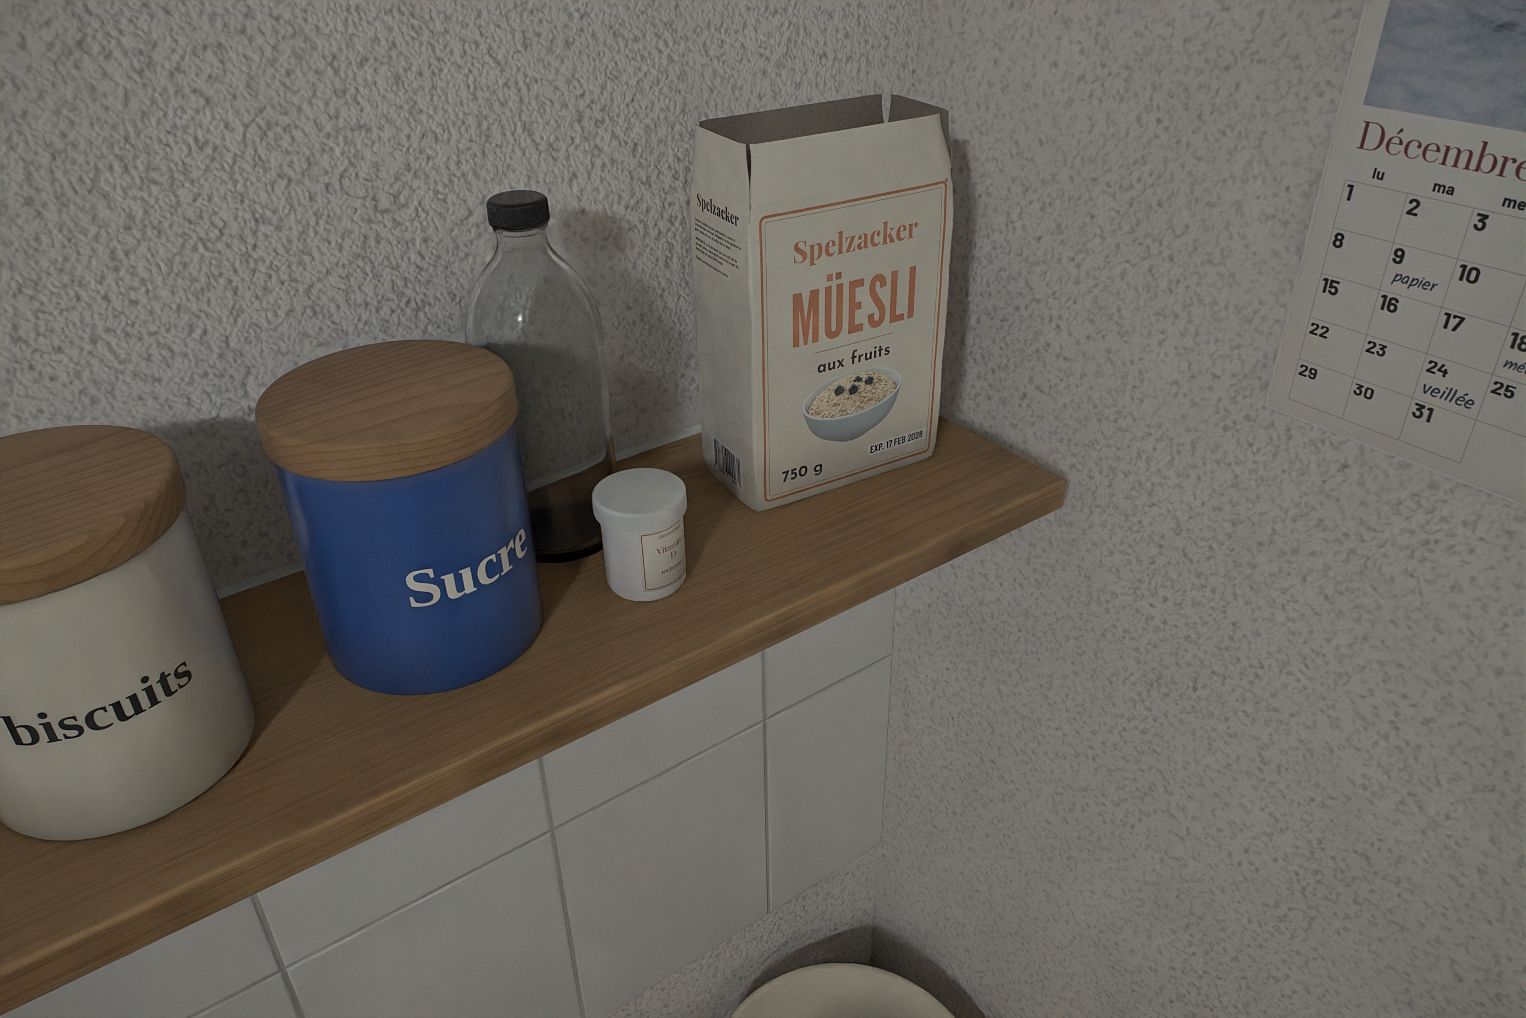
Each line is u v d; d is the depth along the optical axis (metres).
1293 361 0.602
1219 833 0.768
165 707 0.459
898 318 0.661
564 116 0.625
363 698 0.540
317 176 0.561
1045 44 0.672
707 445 0.709
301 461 0.473
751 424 0.645
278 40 0.525
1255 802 0.733
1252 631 0.690
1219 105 0.595
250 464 0.602
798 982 1.084
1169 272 0.654
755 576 0.621
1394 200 0.533
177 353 0.557
